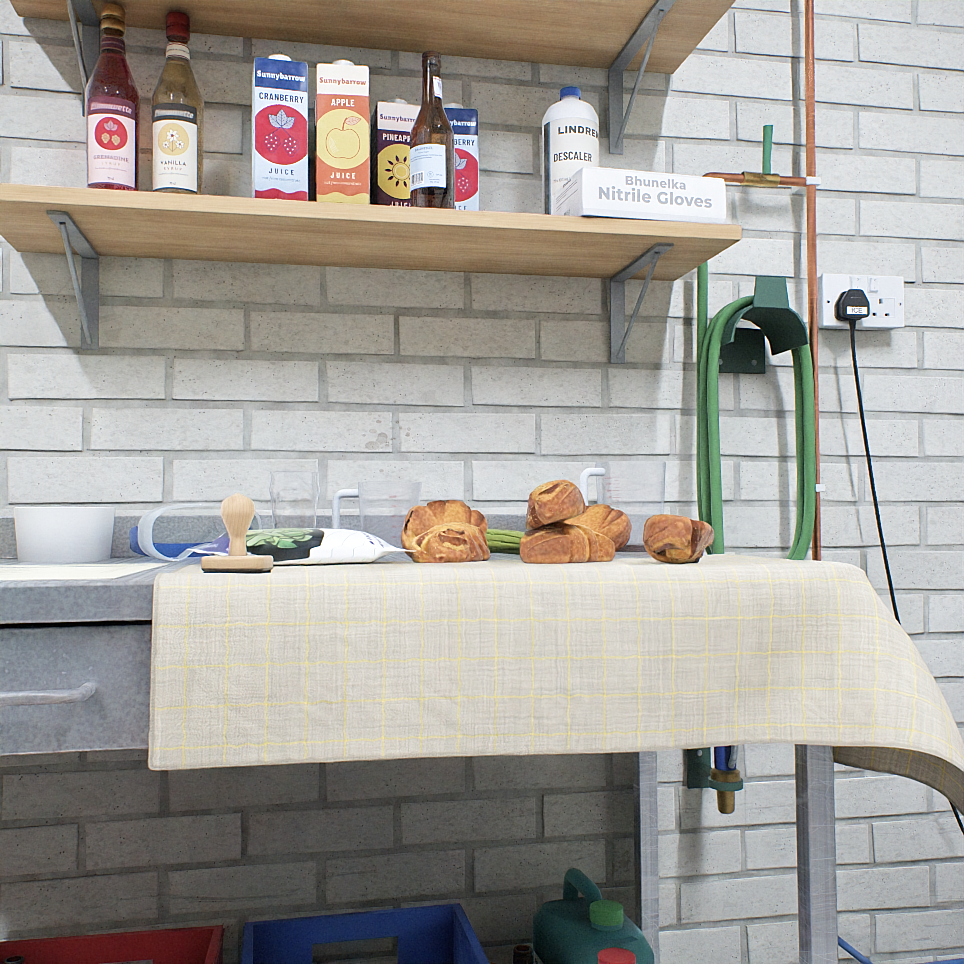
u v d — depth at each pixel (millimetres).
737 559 1193
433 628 918
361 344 1530
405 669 911
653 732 952
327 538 1126
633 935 1328
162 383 1472
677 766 1603
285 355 1513
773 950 1621
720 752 1493
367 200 1332
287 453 1508
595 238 1372
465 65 1579
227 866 1470
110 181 1364
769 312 1576
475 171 1475
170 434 1473
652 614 957
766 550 1650
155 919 1448
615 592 955
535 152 1600
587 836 1575
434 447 1548
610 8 1424
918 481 1704
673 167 1640
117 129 1370
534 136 1600
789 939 1627
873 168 1708
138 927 1441
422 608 919
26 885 1414
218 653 878
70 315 1452
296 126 1320
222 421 1488
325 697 894
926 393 1712
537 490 1145
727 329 1533
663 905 1590
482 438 1562
